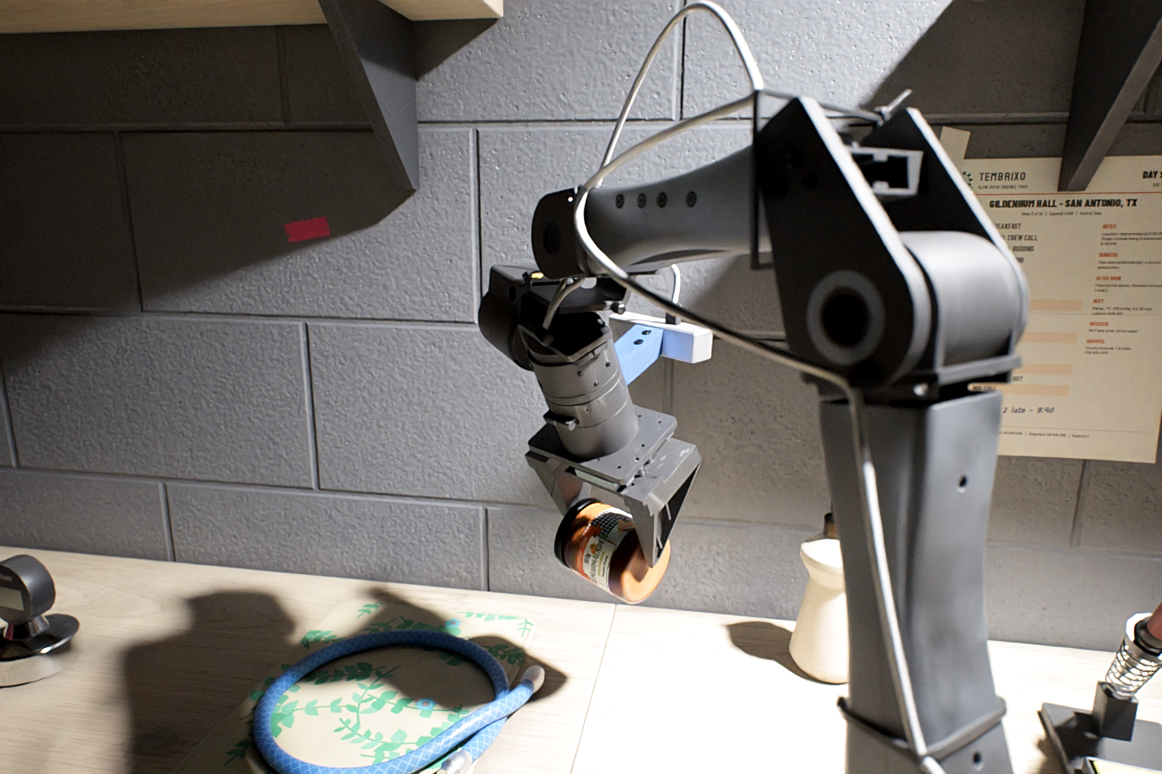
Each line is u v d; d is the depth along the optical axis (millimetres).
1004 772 334
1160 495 738
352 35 637
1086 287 705
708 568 837
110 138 843
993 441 323
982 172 700
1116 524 751
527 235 787
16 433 956
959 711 326
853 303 309
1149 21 553
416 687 705
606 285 565
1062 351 721
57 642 725
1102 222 692
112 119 837
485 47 752
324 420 877
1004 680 729
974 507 326
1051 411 736
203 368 889
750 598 836
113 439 933
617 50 731
